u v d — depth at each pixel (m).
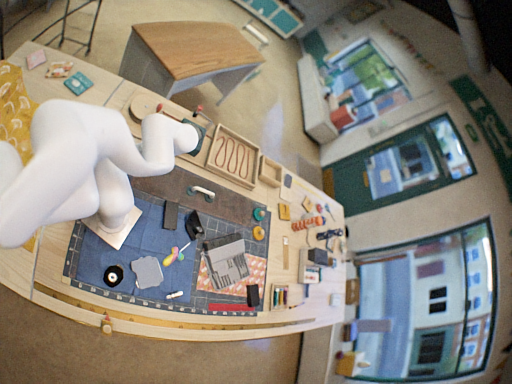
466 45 0.913
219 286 0.772
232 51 1.468
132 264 0.599
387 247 2.333
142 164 0.339
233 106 2.631
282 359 1.888
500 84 0.895
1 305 0.389
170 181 0.811
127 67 1.150
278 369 1.801
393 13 2.985
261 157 1.174
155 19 2.129
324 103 3.730
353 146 3.261
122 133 0.279
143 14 1.992
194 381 1.229
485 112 1.254
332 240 1.468
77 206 0.272
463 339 0.892
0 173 0.094
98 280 0.510
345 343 1.967
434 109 2.067
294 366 1.953
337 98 3.916
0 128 0.277
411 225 2.052
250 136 2.664
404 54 2.662
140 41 0.945
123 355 0.987
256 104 2.998
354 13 4.312
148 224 0.699
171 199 0.792
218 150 1.010
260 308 0.901
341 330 1.974
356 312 2.286
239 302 0.842
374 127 2.992
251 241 0.995
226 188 0.993
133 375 0.948
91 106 0.219
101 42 1.489
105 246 0.566
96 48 1.440
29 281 0.321
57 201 0.162
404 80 2.607
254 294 0.871
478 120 1.377
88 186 0.299
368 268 4.114
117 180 0.389
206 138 0.982
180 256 0.722
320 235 1.344
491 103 1.140
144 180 0.735
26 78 0.378
